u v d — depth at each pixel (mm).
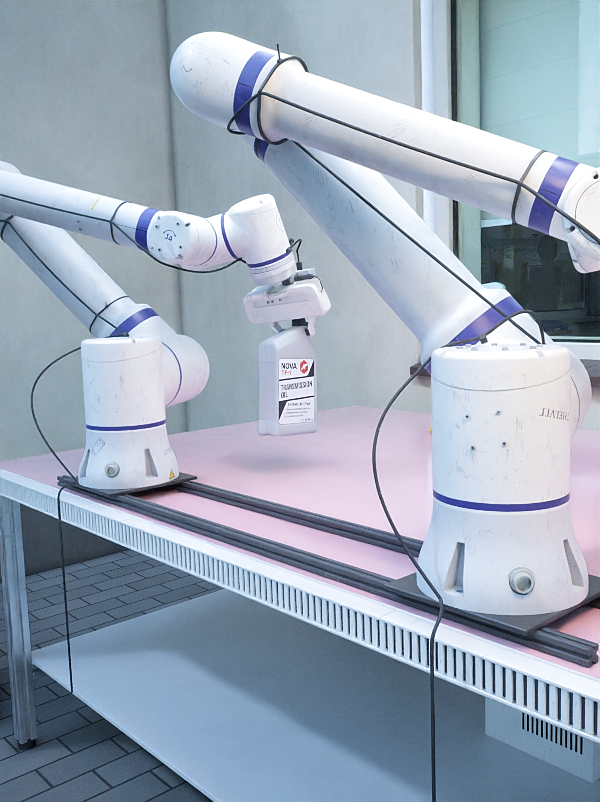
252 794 1430
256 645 2050
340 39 2816
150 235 1530
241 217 1620
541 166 900
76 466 1890
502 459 865
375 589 1005
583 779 1441
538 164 901
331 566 1063
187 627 2180
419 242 1106
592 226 855
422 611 950
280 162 1168
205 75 1042
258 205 1611
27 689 2017
